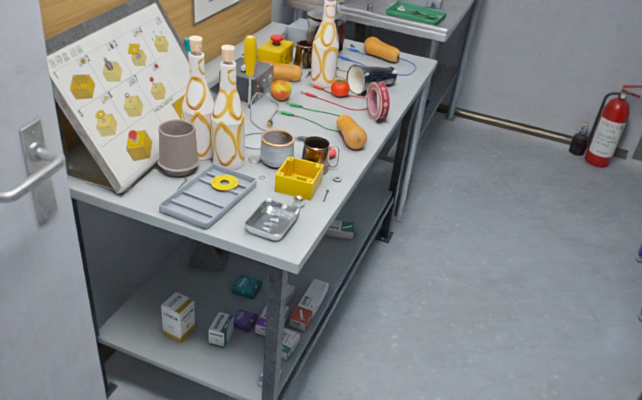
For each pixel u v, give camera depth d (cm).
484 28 329.9
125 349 164.6
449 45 341.5
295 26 207.0
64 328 118.7
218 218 126.1
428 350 206.6
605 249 264.2
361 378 194.2
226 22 195.5
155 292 182.8
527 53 328.4
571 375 204.0
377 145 159.7
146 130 140.5
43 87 95.6
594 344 216.8
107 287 185.8
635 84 316.0
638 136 328.9
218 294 184.7
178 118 150.9
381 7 233.8
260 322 171.7
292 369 165.5
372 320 215.3
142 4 148.7
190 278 189.2
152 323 172.8
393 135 266.9
